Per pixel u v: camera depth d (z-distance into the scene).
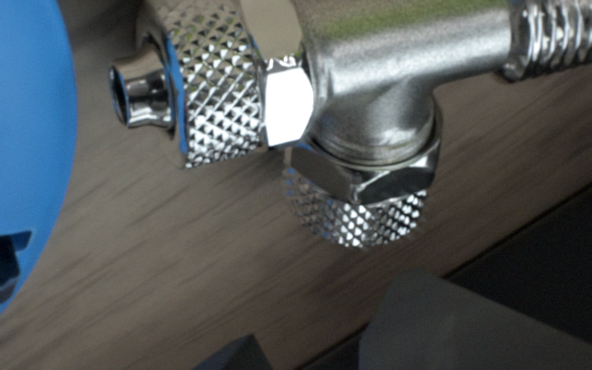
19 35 0.114
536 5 0.128
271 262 0.163
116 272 0.154
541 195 0.171
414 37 0.126
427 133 0.136
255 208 0.155
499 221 0.172
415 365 0.064
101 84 0.134
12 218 0.128
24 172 0.124
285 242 0.161
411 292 0.083
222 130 0.121
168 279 0.158
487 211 0.170
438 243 0.171
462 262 0.176
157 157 0.143
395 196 0.137
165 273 0.157
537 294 0.169
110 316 0.160
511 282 0.171
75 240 0.148
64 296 0.154
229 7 0.122
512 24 0.129
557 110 0.160
